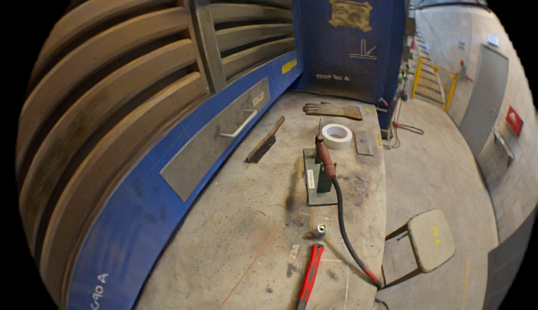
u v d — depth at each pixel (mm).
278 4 460
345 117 737
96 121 117
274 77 546
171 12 153
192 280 313
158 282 295
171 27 171
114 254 140
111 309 90
